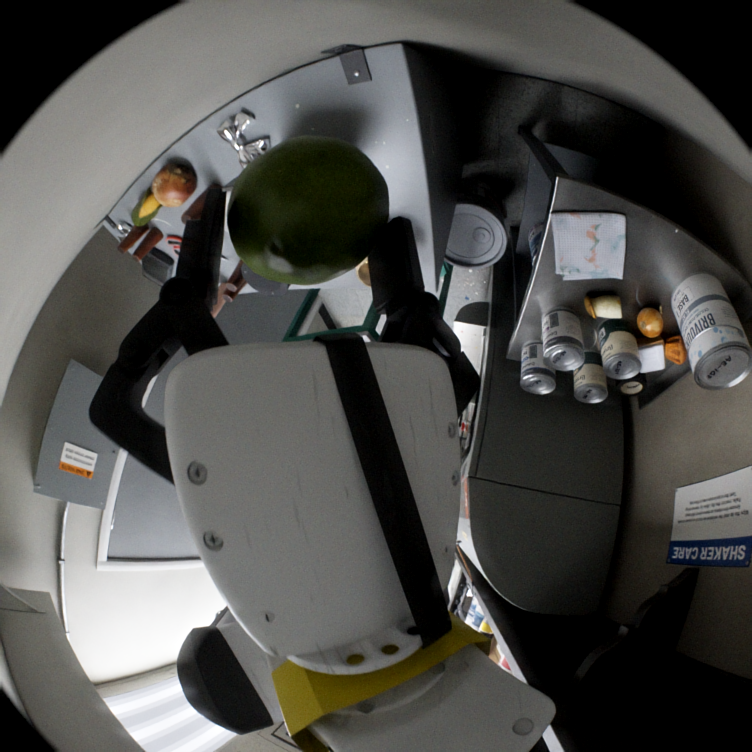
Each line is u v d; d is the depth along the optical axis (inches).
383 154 9.55
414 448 3.28
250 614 2.25
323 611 2.55
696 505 11.53
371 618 2.80
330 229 2.92
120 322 25.20
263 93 5.60
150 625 31.00
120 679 17.68
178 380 2.12
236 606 2.21
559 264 15.76
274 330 61.35
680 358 13.68
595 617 20.52
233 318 47.92
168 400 2.12
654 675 5.92
